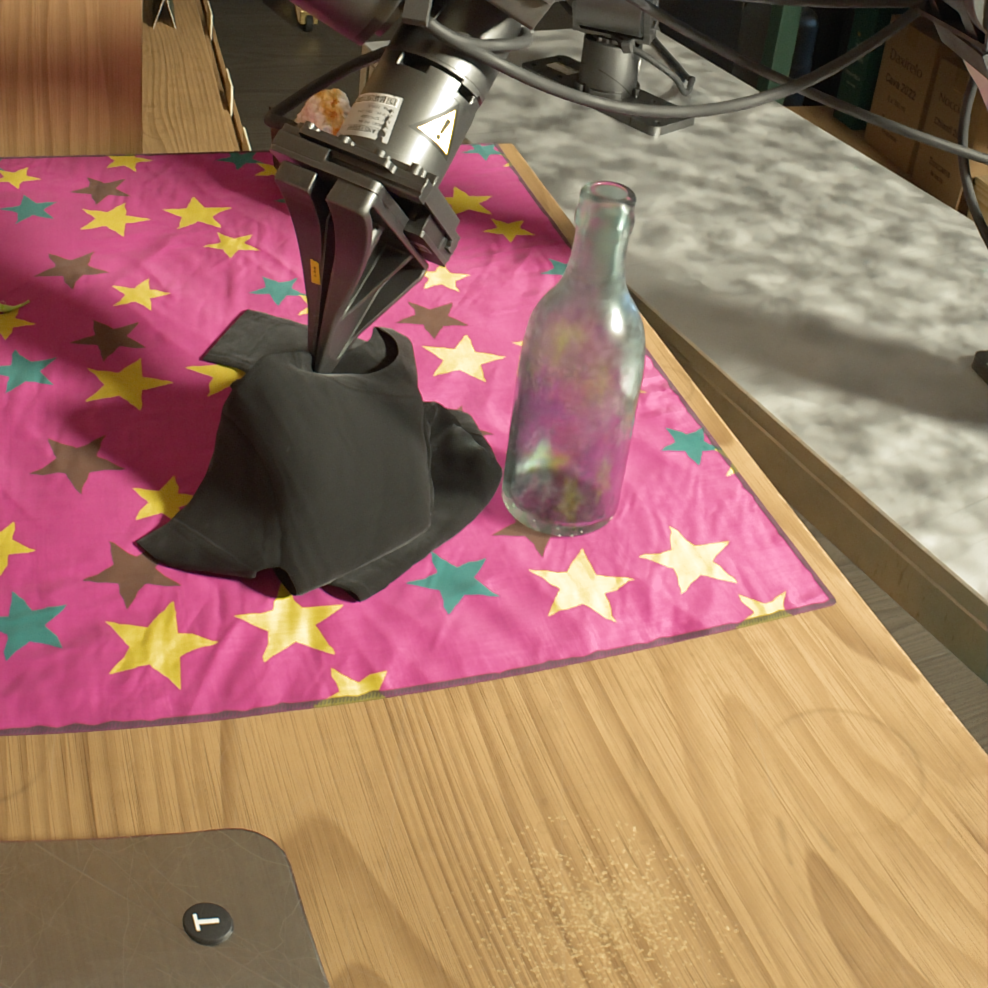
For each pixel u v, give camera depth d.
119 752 0.430
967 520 0.723
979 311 0.979
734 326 0.912
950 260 1.060
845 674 0.532
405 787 0.443
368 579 0.542
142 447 0.613
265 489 0.554
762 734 0.493
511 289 0.825
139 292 0.751
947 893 0.414
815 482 0.778
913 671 0.537
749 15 3.566
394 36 0.623
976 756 0.487
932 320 0.956
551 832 0.432
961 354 0.912
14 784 0.400
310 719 0.468
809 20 3.540
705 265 0.997
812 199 1.145
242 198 0.892
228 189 0.902
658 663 0.528
